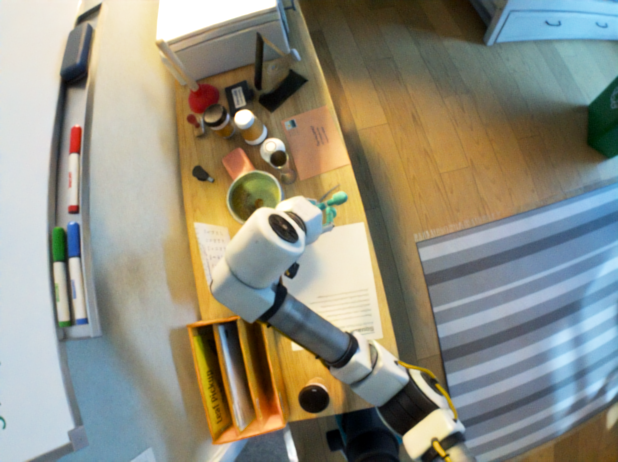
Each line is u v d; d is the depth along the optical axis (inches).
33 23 13.72
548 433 45.33
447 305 55.13
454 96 62.89
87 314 13.01
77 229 14.05
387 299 57.47
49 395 11.28
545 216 54.63
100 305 17.79
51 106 15.71
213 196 32.53
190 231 32.20
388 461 25.22
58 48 16.37
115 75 24.41
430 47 66.14
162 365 22.44
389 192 61.27
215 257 28.10
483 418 49.27
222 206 32.14
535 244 54.06
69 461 10.89
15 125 12.70
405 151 62.32
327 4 73.17
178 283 28.87
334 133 31.67
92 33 17.30
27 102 13.64
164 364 22.74
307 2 74.31
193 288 31.68
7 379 9.31
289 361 28.15
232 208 29.28
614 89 44.47
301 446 54.17
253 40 31.11
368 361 17.38
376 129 64.20
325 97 32.73
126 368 18.31
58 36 16.31
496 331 52.42
